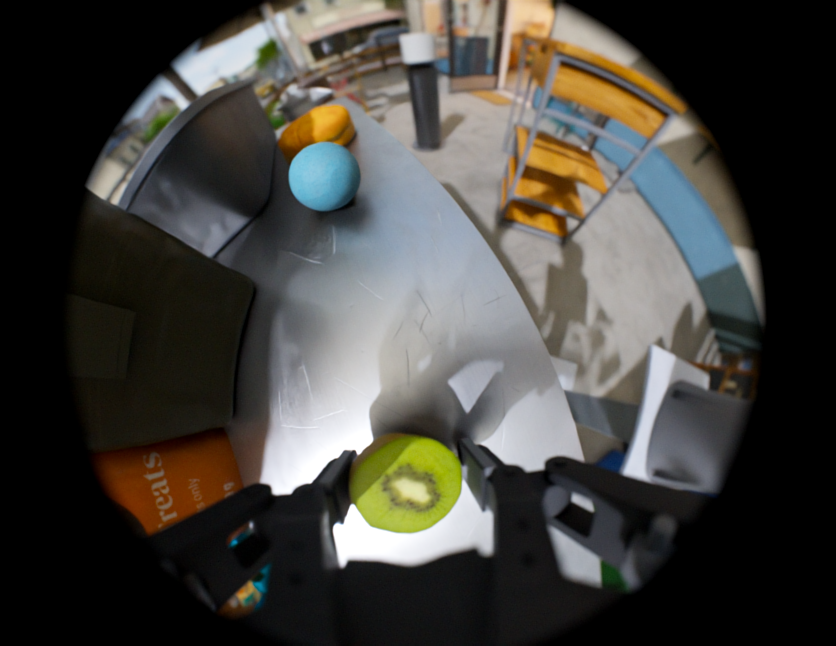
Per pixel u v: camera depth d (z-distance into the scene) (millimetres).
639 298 796
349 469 70
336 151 97
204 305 92
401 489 64
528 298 934
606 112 229
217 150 80
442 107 1541
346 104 234
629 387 707
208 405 93
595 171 541
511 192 785
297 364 122
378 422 106
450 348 110
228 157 94
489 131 1309
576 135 1200
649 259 822
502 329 107
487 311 111
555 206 760
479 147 1254
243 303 128
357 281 128
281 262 145
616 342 787
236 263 160
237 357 133
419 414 104
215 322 104
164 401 58
